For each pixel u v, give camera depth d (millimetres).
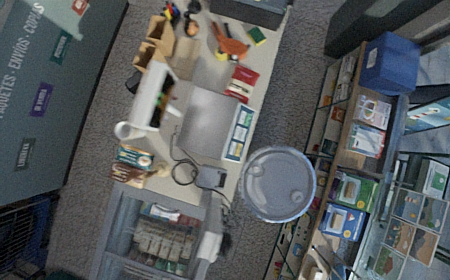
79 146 1587
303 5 1642
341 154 1061
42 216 1377
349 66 1265
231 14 678
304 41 1625
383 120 1040
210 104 592
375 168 1056
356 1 1167
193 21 655
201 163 683
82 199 1566
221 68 699
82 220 1557
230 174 681
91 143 1588
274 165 834
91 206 1563
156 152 686
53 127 1254
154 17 581
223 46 666
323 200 1059
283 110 1597
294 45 1623
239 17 682
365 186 984
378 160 1058
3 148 938
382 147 1024
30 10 851
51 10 963
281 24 707
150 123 350
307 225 1263
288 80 1609
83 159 1582
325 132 1292
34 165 1178
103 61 1580
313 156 1384
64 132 1370
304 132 1587
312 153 1486
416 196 625
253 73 680
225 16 700
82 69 1354
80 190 1570
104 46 1500
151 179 681
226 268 1536
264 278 1451
